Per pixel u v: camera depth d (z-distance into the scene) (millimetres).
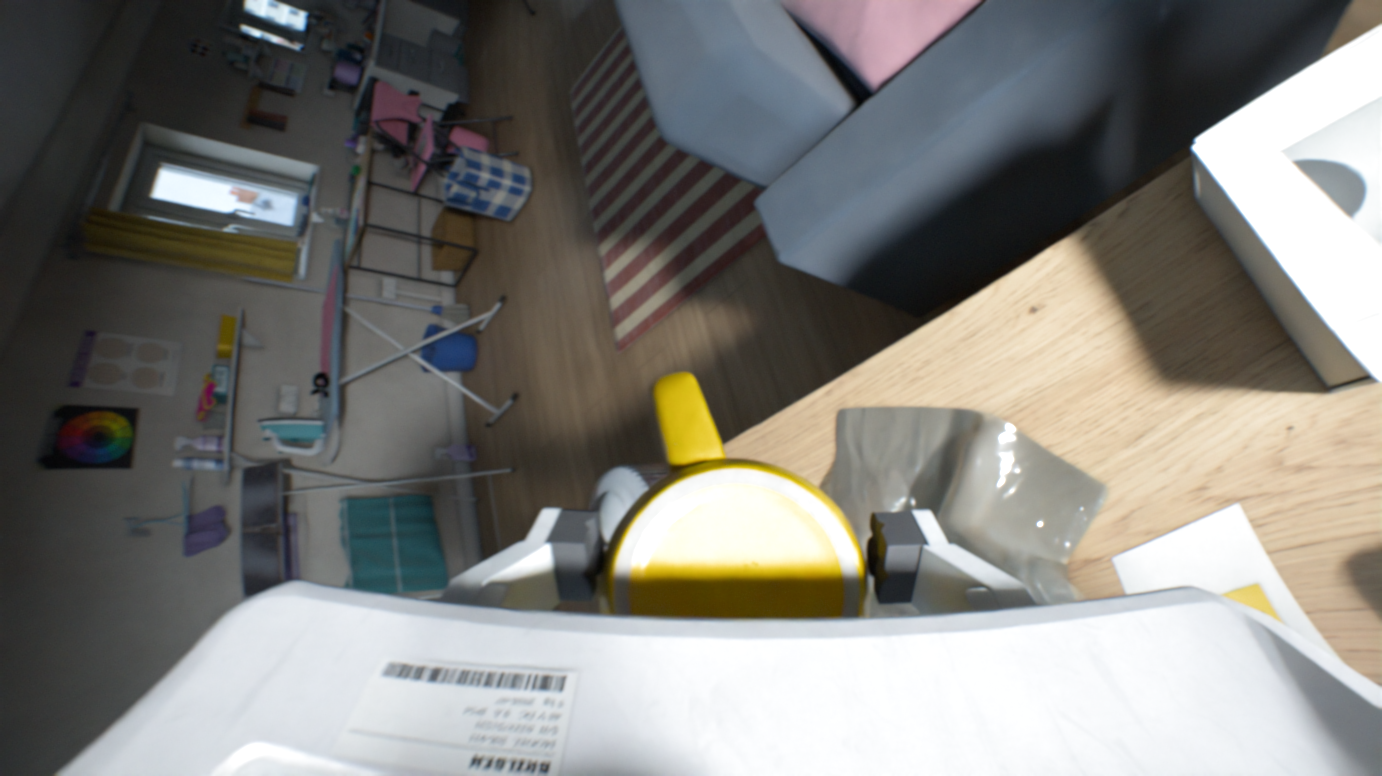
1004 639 83
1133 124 717
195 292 2399
